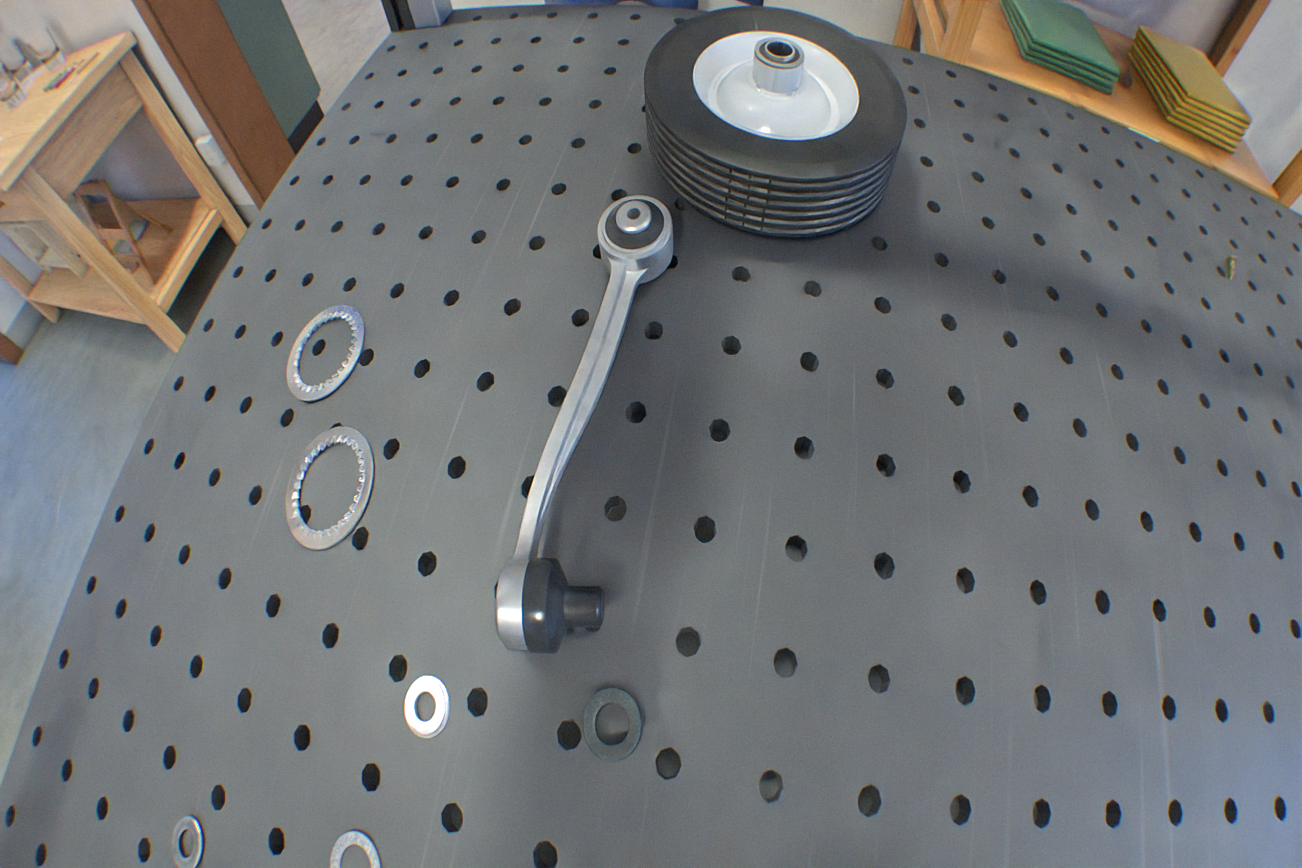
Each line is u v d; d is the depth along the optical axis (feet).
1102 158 1.365
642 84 1.450
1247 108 2.127
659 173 1.182
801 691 0.783
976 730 0.737
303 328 1.113
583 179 1.272
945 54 1.854
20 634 3.215
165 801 0.668
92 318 5.013
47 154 2.763
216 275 5.096
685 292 1.109
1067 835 0.649
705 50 1.190
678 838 0.698
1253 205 1.335
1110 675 0.749
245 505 0.923
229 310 1.158
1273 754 0.639
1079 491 0.899
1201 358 1.033
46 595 3.405
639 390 1.013
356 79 1.603
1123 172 1.342
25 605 3.344
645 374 1.027
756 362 1.034
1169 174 1.363
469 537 0.897
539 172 1.292
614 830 0.704
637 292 1.112
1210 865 0.584
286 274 1.196
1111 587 0.815
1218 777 0.643
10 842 0.584
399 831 0.691
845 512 0.903
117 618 0.807
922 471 0.930
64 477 3.979
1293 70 1.840
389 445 0.988
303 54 5.644
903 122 1.056
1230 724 0.678
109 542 0.880
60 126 2.824
